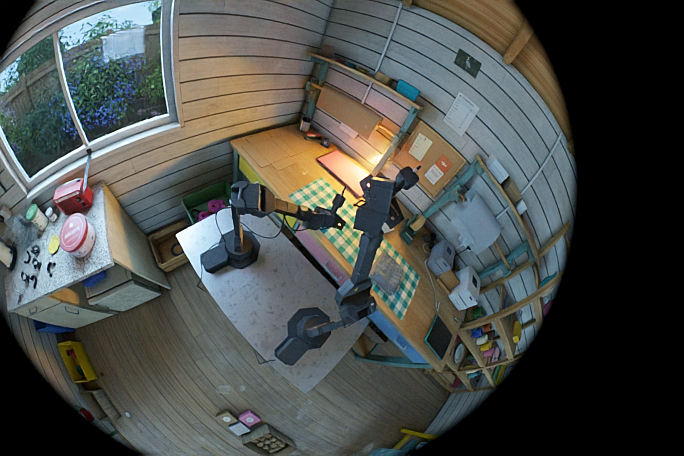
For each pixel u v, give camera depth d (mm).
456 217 725
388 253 763
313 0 708
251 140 1171
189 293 1181
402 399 496
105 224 584
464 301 476
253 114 1200
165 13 431
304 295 713
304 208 577
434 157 764
